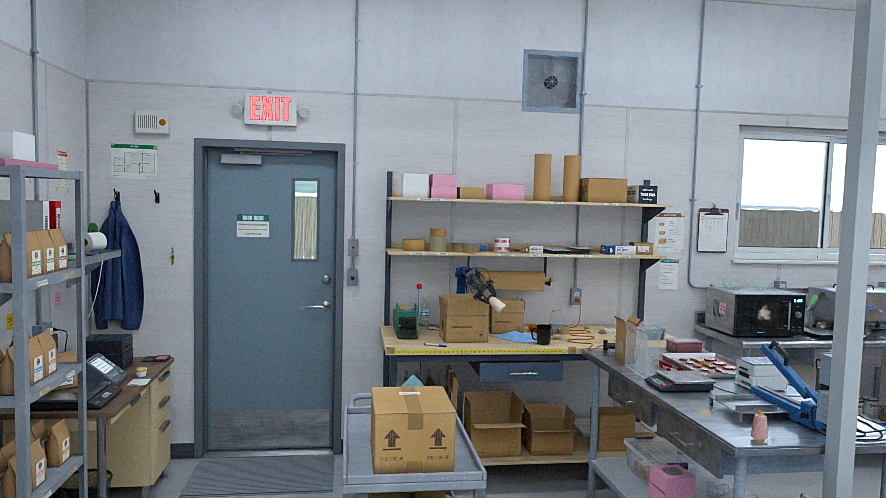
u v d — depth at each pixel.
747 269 4.972
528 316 4.761
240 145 4.382
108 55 4.238
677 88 4.788
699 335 4.958
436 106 4.555
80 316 3.006
